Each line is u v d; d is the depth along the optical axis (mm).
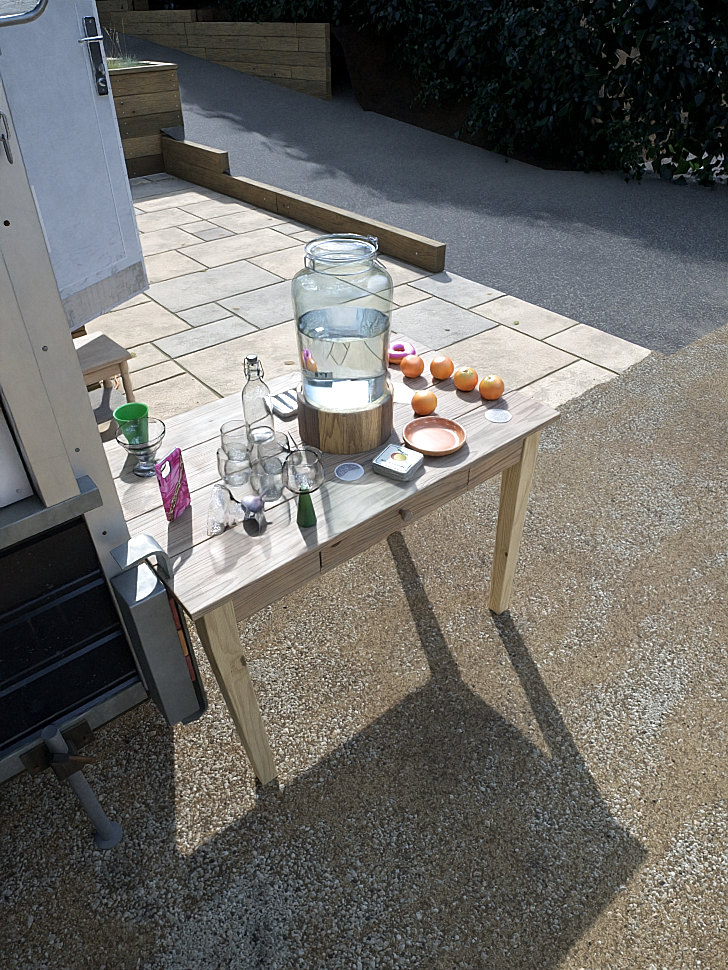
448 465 1571
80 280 2811
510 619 2201
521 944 1436
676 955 1406
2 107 806
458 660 2070
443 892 1529
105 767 1782
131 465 1578
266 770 1706
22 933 1448
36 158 2453
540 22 6571
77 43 2478
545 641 2126
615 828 1641
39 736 1370
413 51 7899
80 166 2655
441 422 1690
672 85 6595
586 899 1509
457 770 1777
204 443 1651
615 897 1510
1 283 863
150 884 1539
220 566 1305
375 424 1585
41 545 1162
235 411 1773
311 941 1447
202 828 1651
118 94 6821
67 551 1203
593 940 1438
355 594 2297
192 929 1462
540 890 1528
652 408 3269
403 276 4741
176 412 3262
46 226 2579
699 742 1827
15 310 891
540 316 4174
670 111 6551
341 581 2346
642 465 2895
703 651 2081
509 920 1474
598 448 3001
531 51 7057
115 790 1729
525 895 1520
